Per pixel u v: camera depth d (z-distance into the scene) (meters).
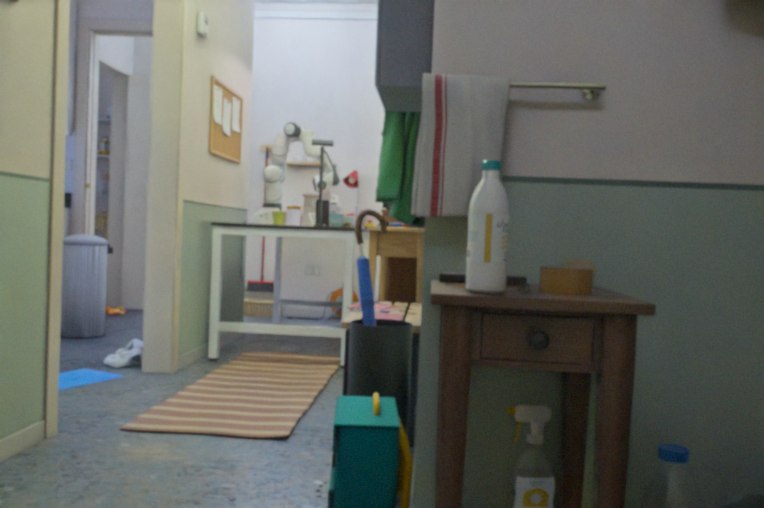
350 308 2.779
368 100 6.030
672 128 1.520
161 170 3.476
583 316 1.189
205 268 3.974
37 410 2.318
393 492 1.614
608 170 1.533
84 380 3.250
